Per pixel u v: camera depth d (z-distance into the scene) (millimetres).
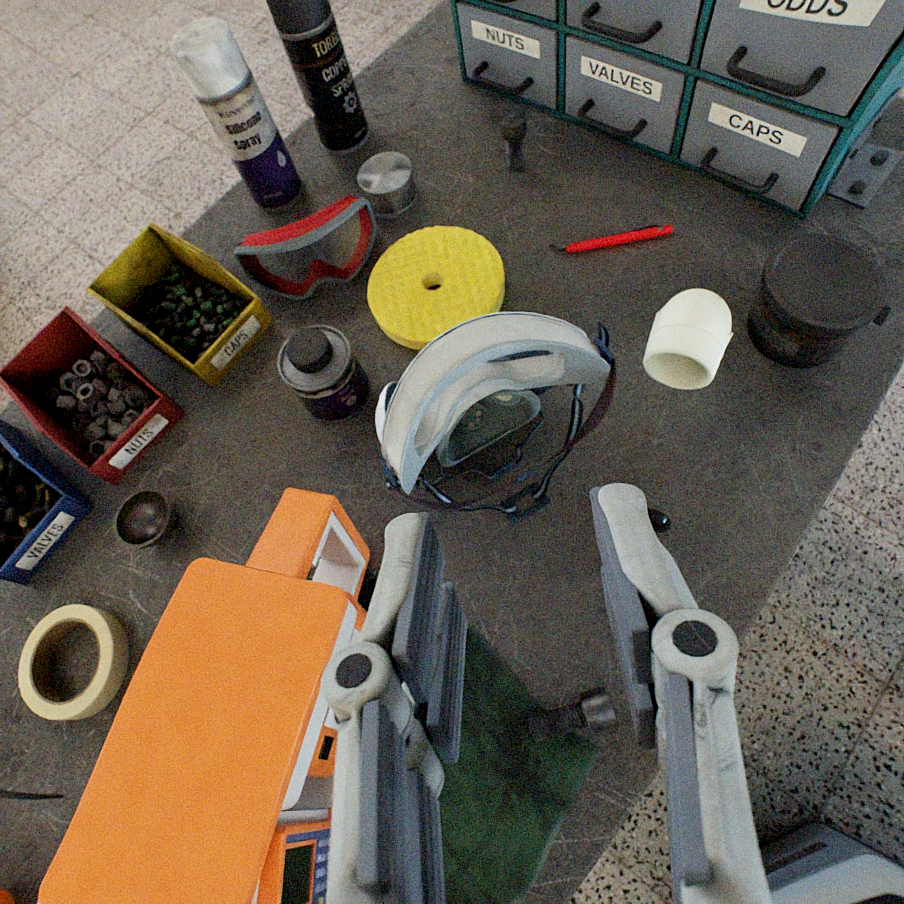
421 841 125
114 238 2026
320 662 359
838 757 1099
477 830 443
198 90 590
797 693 1155
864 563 1228
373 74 823
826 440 516
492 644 495
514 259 652
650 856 1089
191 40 562
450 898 427
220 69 571
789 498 502
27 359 631
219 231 746
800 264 504
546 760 454
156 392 602
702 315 476
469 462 564
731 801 93
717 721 103
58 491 575
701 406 548
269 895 310
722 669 107
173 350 607
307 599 384
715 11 504
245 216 749
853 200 606
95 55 2557
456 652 170
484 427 555
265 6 2481
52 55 2609
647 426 549
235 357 654
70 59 2576
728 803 92
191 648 373
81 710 505
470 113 757
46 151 2325
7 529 601
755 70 520
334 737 414
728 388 551
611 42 596
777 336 522
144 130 2256
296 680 355
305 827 360
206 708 352
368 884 94
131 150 2218
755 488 510
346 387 560
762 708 1156
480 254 632
